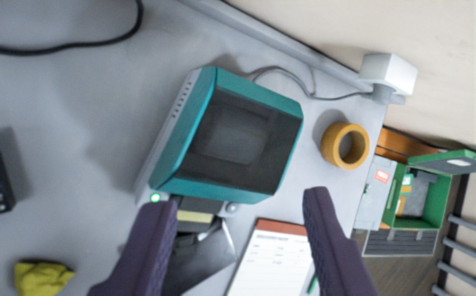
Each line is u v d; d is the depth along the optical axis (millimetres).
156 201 118
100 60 395
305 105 599
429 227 1450
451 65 439
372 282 102
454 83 516
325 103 631
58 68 371
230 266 514
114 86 405
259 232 537
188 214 405
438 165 1309
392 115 1054
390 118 1139
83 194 390
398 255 2154
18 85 351
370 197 1116
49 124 368
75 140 383
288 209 583
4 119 345
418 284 2330
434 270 2465
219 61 491
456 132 1014
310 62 574
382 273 2057
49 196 370
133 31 405
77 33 380
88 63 388
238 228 521
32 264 364
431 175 1521
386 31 390
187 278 444
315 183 622
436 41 376
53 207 373
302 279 599
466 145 1270
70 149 380
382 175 1153
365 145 646
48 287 353
